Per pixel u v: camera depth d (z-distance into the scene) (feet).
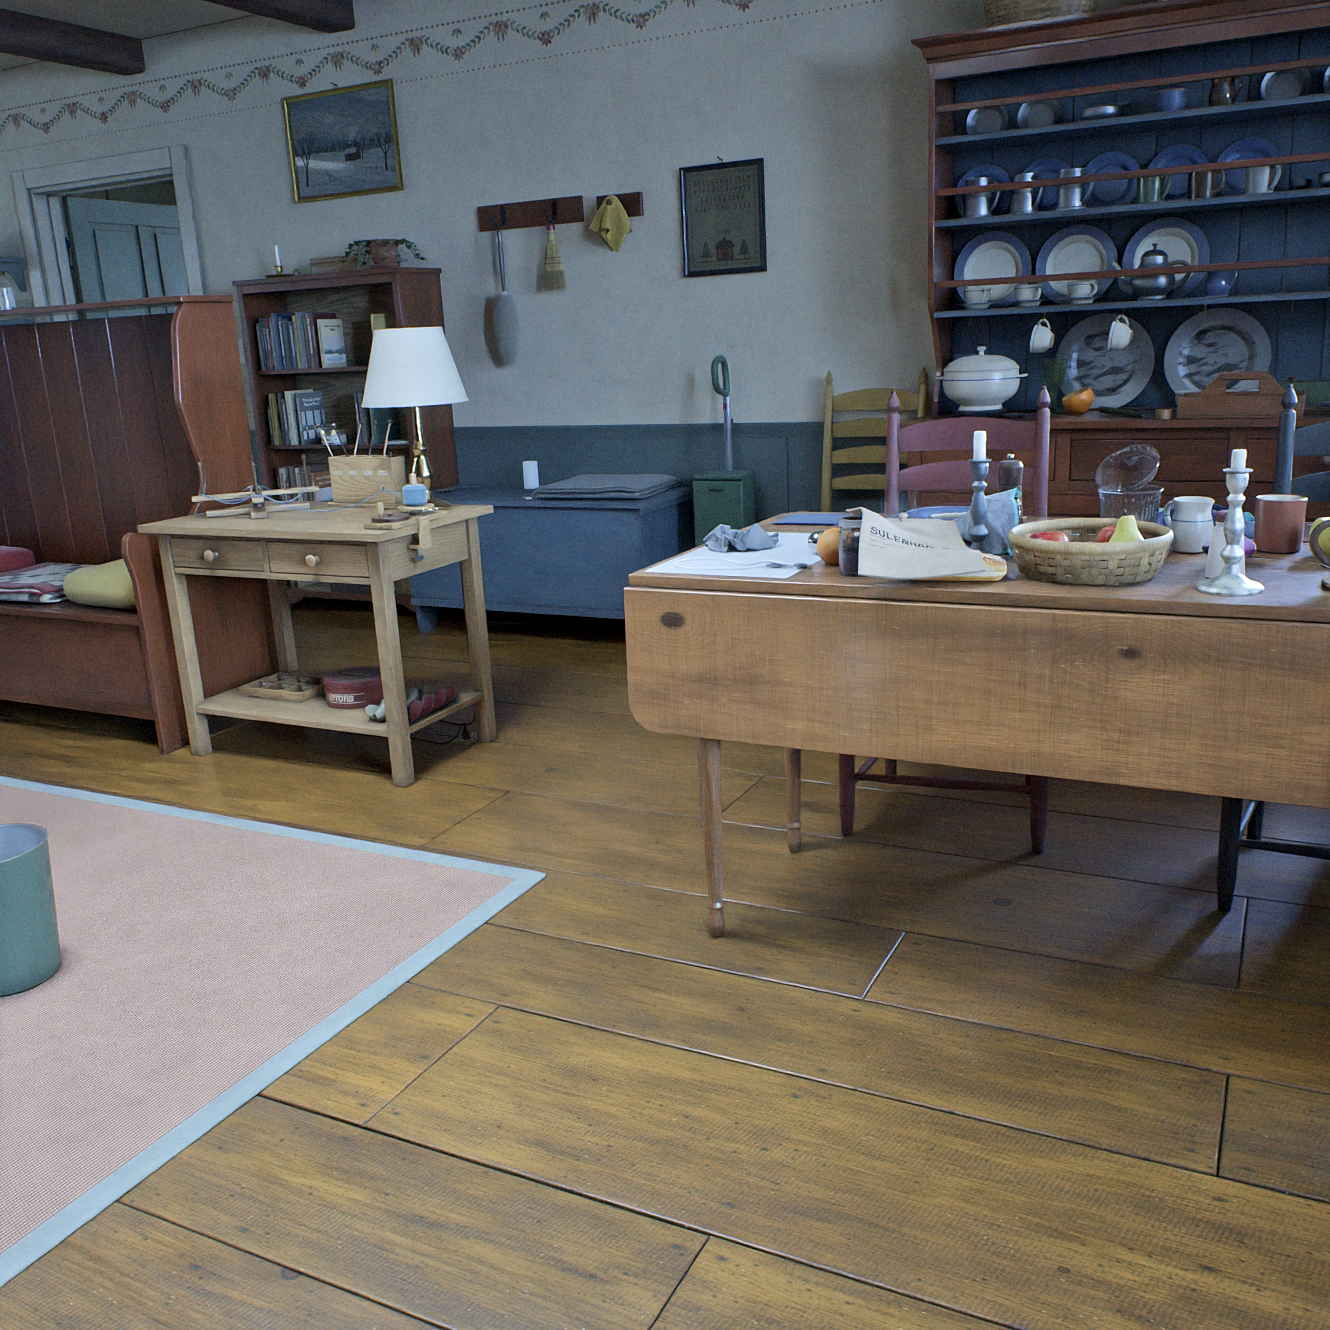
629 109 15.540
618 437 16.772
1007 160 13.662
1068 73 13.173
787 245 15.073
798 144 14.701
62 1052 7.192
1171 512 8.051
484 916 8.618
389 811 10.712
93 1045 7.249
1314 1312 4.914
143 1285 5.378
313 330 17.632
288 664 13.399
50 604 13.199
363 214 17.741
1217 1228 5.390
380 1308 5.184
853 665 7.038
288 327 17.827
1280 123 12.428
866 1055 6.797
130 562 11.979
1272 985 7.283
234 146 18.477
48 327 14.105
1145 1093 6.343
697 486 15.631
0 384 14.722
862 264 14.724
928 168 13.262
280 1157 6.190
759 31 14.574
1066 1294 5.071
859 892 8.744
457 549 11.756
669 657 7.574
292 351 17.901
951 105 13.021
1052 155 13.445
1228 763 6.236
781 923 8.348
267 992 7.750
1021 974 7.548
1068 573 6.690
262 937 8.482
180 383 12.351
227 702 12.387
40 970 7.972
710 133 15.152
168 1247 5.601
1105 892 8.549
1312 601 6.094
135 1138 6.364
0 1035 7.408
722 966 7.827
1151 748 6.391
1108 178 12.528
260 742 12.786
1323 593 6.247
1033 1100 6.334
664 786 10.964
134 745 12.901
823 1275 5.242
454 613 18.381
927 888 8.746
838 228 14.744
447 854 9.753
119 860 9.908
